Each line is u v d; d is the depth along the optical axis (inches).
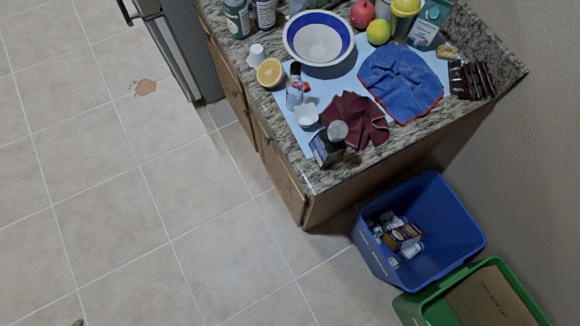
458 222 50.91
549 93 30.45
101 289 59.09
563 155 32.05
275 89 33.70
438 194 52.41
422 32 33.90
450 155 48.14
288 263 61.88
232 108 66.84
